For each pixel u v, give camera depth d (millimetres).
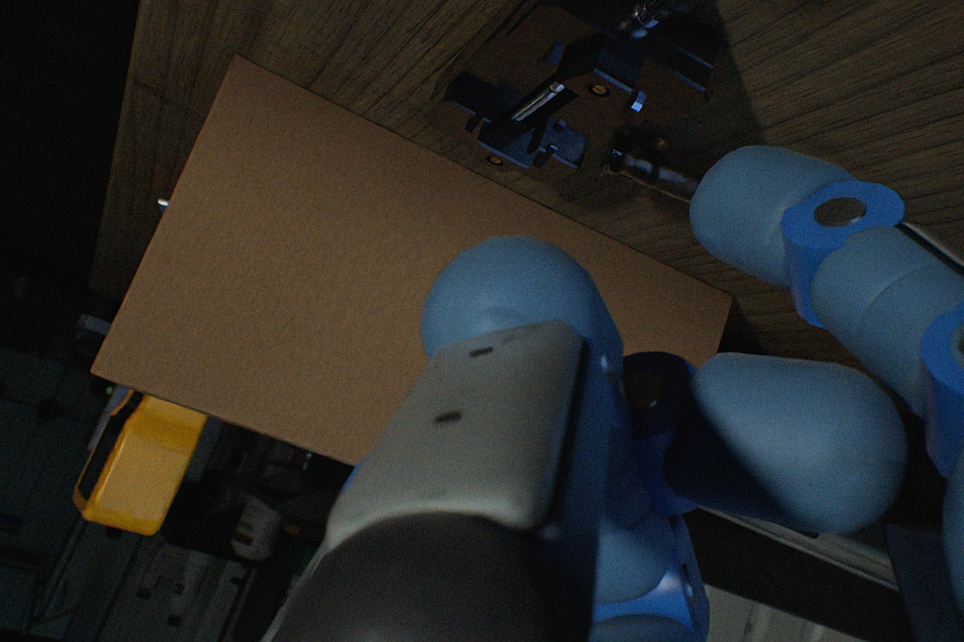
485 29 208
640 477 112
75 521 7960
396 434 69
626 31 175
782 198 131
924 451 305
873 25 168
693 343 325
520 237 94
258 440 3094
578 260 312
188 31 275
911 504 302
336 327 280
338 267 282
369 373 282
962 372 97
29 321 9362
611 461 104
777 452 99
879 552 389
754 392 103
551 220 310
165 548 2699
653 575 116
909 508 302
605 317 95
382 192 289
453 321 90
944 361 99
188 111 348
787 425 99
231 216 272
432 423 68
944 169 206
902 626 637
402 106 272
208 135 272
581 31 176
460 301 90
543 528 56
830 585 700
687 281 327
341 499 61
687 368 112
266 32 257
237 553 2199
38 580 8829
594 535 63
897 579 304
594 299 92
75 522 7961
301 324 276
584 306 90
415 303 289
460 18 212
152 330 261
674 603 117
